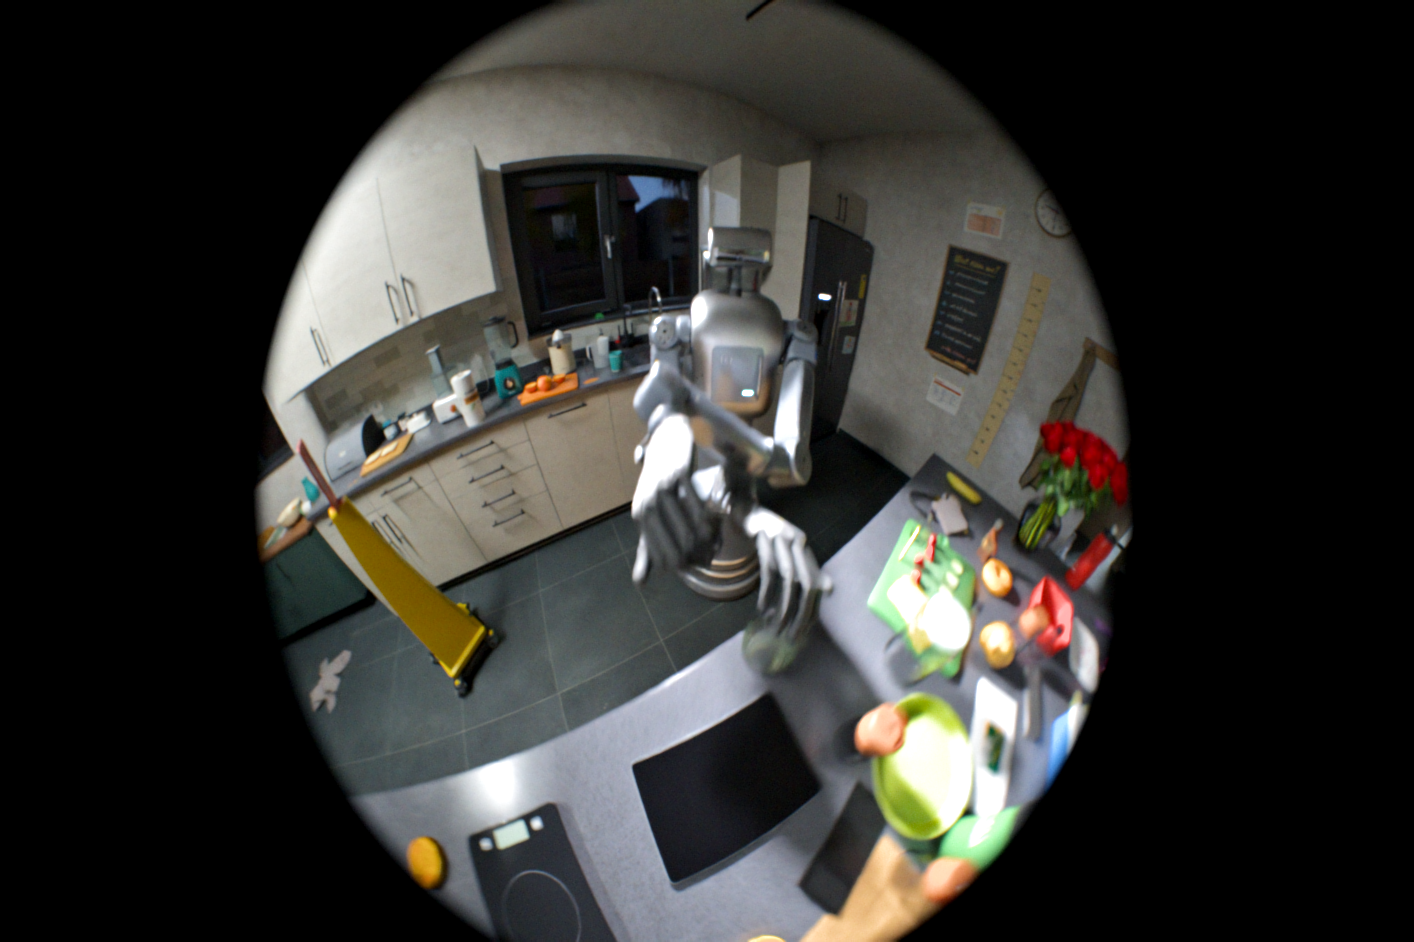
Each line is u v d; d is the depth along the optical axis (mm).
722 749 318
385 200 480
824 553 1689
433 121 503
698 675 408
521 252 1303
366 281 597
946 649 262
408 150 511
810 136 1530
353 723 626
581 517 1763
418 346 1099
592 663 1216
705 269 888
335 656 832
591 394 1398
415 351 1099
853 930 111
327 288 462
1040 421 988
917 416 1936
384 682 876
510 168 954
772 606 1446
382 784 502
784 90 992
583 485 1653
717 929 144
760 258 688
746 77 920
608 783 284
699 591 1451
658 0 374
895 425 2165
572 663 1206
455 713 905
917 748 269
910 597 455
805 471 693
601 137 1046
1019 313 925
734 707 369
